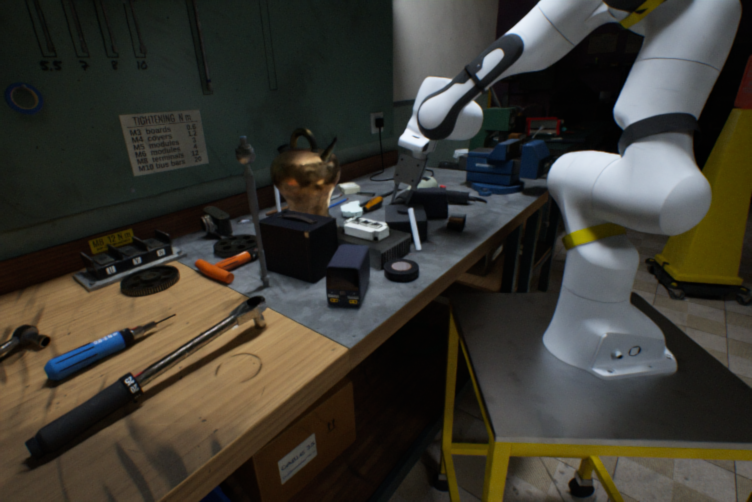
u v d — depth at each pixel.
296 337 0.619
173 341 0.627
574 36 0.708
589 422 0.614
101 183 0.917
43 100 0.803
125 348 0.617
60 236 0.894
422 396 1.365
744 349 1.814
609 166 0.623
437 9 1.870
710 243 2.117
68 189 0.869
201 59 1.034
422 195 1.080
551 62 0.758
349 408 1.146
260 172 1.283
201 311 0.708
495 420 0.627
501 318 0.888
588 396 0.662
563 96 3.442
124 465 0.421
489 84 0.771
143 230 1.005
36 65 0.782
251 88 1.167
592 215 0.669
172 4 0.950
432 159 2.150
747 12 5.401
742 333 1.920
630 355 0.711
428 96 0.847
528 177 1.223
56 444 0.433
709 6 0.535
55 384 0.548
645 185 0.563
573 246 0.692
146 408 0.496
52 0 0.780
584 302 0.696
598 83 6.768
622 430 0.597
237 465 0.457
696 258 2.157
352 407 1.156
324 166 0.933
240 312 0.606
